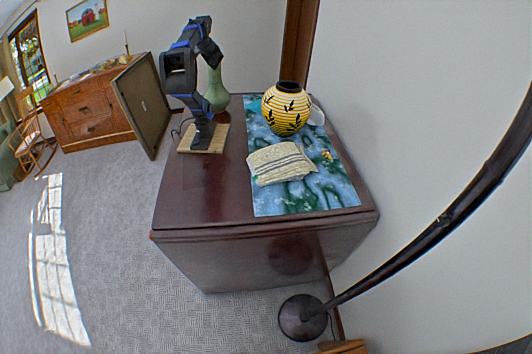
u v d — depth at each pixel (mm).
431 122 429
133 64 1376
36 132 1338
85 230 1204
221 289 1041
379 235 705
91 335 729
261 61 2052
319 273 1064
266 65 2098
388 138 622
